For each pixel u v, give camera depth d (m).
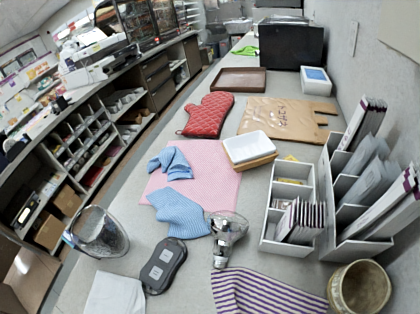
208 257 0.328
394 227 0.163
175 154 0.525
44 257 1.110
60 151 1.089
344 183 0.286
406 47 0.114
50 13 3.174
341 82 0.569
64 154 1.266
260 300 0.255
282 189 0.359
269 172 0.443
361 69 0.390
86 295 0.285
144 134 2.047
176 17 2.195
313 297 0.237
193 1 3.032
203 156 0.516
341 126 0.516
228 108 0.641
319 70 0.724
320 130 0.502
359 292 0.209
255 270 0.296
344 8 0.420
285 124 0.544
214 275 0.300
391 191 0.158
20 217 0.856
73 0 3.057
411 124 0.201
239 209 0.389
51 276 0.992
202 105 0.665
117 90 2.013
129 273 0.320
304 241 0.262
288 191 0.358
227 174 0.459
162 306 0.270
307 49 0.732
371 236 0.194
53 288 0.923
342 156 0.316
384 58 0.263
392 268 0.190
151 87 1.971
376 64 0.303
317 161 0.439
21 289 0.881
